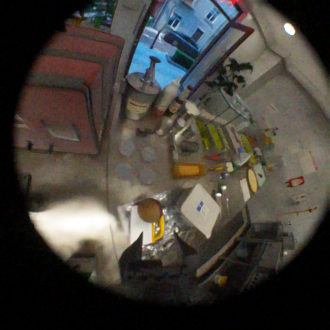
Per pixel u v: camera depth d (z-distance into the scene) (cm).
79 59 12.1
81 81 10.9
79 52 12.6
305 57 78.5
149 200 30.4
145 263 8.0
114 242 22.3
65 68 10.0
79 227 18.8
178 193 44.9
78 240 16.5
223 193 60.3
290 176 141.8
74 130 16.7
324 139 90.9
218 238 134.1
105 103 30.2
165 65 322.1
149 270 7.1
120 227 26.0
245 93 223.0
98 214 24.3
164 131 51.6
